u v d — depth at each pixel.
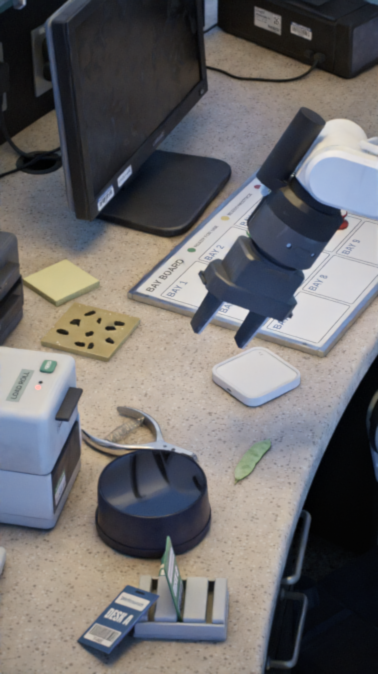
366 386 2.998
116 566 2.057
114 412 2.294
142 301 2.496
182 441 2.244
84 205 2.527
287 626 2.539
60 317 2.470
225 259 2.109
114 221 2.662
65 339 2.413
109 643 1.928
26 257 2.597
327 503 3.192
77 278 2.531
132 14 2.565
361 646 2.749
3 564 2.046
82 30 2.427
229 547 2.081
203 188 2.721
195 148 2.856
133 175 2.738
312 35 3.051
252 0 3.116
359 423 3.049
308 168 2.002
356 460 3.095
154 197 2.701
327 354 2.393
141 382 2.346
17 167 2.809
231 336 2.429
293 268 2.099
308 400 2.310
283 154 2.039
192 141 2.875
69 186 2.526
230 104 2.977
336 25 3.003
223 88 3.024
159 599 1.971
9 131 2.880
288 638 2.574
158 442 2.215
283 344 2.408
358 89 3.016
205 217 2.683
